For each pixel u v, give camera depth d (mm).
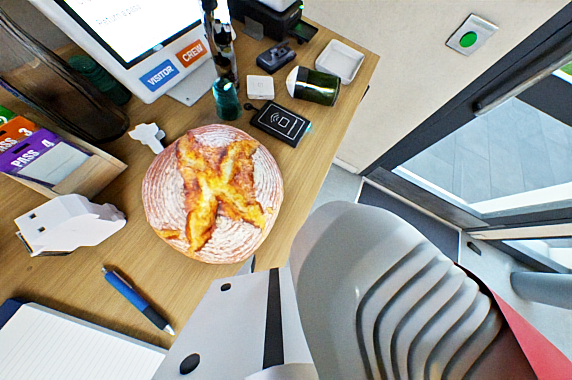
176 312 267
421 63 685
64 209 217
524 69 582
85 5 251
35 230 204
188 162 253
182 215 228
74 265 264
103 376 221
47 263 259
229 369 61
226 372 60
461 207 1275
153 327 255
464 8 531
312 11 701
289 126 427
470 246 1407
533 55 550
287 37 580
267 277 121
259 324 80
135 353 234
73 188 268
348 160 1382
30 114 296
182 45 357
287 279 116
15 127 232
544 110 643
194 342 74
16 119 229
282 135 413
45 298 245
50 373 214
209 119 405
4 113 239
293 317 83
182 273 286
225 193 249
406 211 1438
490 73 624
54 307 243
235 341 72
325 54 573
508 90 642
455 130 840
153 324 257
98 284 261
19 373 209
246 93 456
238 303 96
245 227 253
